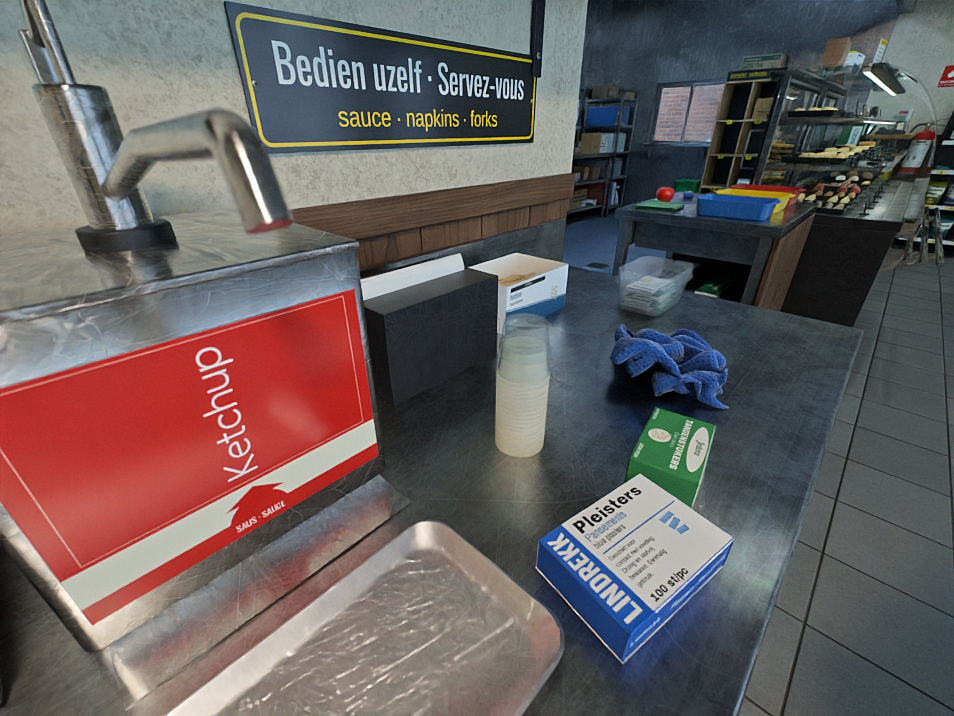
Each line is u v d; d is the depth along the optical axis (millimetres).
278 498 302
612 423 440
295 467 304
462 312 503
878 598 1209
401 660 243
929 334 2737
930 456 1726
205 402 244
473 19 606
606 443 412
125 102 375
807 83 2128
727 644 251
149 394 222
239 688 230
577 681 234
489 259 779
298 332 272
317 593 281
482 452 402
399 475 376
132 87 375
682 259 2313
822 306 1961
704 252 1685
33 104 337
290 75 456
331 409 311
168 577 262
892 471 1653
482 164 709
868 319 2959
